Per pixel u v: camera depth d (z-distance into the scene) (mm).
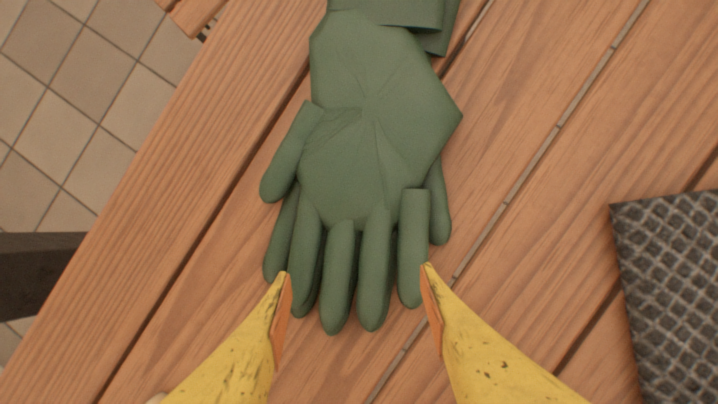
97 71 1158
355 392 271
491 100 263
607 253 248
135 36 1140
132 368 301
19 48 1208
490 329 137
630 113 249
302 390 278
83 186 1151
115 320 305
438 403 262
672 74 245
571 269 251
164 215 301
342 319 258
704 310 221
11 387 319
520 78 261
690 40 244
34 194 1179
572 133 254
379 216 251
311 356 278
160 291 301
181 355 295
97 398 311
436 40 261
